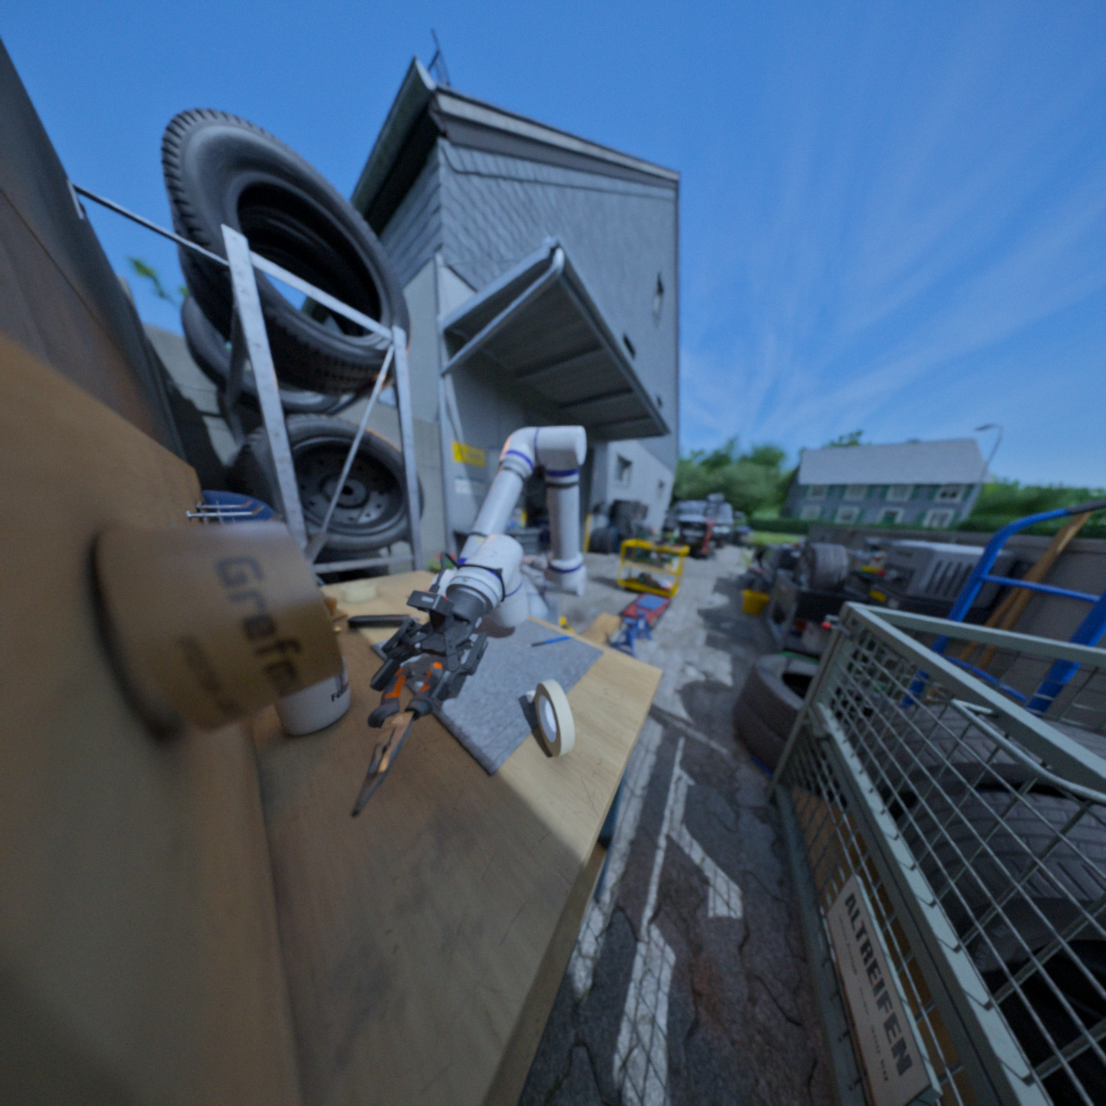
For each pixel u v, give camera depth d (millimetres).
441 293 2518
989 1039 286
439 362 2685
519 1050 401
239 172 661
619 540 7005
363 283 985
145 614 82
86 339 488
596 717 410
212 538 103
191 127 592
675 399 10724
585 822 270
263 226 824
